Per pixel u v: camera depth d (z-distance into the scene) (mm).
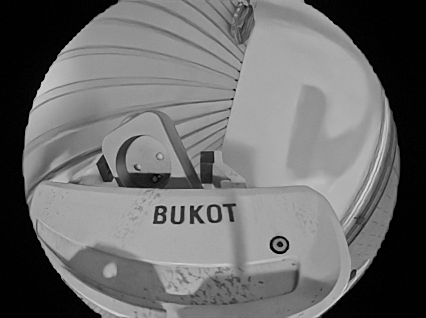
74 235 52
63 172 117
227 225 64
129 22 116
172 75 232
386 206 1025
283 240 56
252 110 605
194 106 344
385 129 351
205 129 455
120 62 135
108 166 115
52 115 84
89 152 158
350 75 389
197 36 236
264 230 61
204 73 324
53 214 57
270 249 54
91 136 142
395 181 858
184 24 189
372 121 407
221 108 517
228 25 315
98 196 72
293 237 57
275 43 471
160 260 51
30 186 72
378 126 394
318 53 418
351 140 487
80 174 97
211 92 397
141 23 128
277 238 58
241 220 65
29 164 64
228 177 98
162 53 189
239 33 358
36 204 56
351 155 505
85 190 74
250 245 56
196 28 237
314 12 295
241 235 60
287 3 339
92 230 56
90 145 145
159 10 129
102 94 135
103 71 121
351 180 533
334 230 52
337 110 476
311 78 475
